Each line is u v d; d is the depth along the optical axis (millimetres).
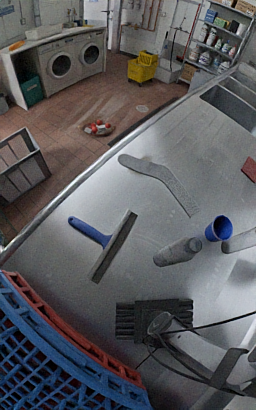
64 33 1489
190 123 796
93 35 1805
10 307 255
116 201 577
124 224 538
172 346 240
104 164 633
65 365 215
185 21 1786
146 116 2087
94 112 2047
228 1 946
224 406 148
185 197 607
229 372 96
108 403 219
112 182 605
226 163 711
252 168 715
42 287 441
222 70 1938
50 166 1650
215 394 181
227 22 1300
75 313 423
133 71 2198
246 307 322
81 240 513
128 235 535
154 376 355
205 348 159
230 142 782
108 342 397
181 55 2425
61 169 1647
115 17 2248
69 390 282
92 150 1777
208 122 825
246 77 1442
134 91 2357
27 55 1559
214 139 770
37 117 1948
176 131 753
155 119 759
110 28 2708
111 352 384
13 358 319
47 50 1497
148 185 615
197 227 568
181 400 214
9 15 992
